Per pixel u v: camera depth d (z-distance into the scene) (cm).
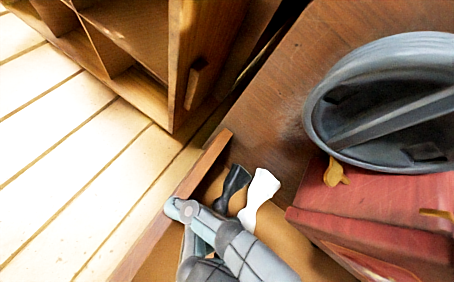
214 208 31.8
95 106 37.3
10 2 31.4
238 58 30.1
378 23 8.8
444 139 8.8
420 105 7.8
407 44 7.8
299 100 15.1
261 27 23.9
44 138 32.5
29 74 34.8
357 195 13.0
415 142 9.9
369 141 11.6
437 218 9.0
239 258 10.3
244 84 54.0
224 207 31.8
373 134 10.2
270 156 25.7
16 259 26.8
